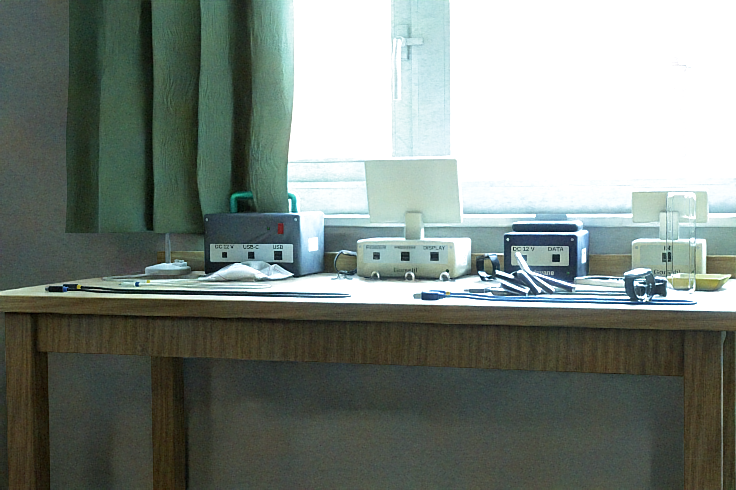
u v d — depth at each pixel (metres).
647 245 2.128
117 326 1.991
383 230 2.444
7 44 2.697
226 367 2.568
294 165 2.654
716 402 1.684
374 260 2.256
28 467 2.040
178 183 2.426
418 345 1.831
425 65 2.534
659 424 2.291
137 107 2.464
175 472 2.512
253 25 2.345
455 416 2.416
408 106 2.566
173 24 2.407
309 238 2.334
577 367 1.757
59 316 2.025
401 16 2.561
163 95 2.413
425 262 2.225
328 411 2.500
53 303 1.975
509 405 2.380
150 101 2.513
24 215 2.705
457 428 2.416
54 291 2.037
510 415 2.380
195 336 1.947
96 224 2.558
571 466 2.348
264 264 2.296
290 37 2.349
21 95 2.692
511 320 1.738
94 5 2.551
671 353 1.714
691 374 1.692
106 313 1.945
